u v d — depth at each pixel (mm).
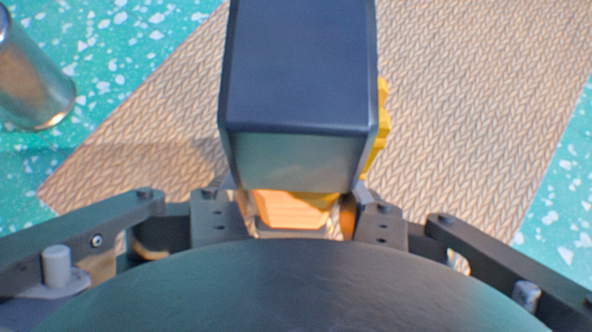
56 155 264
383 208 122
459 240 105
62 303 72
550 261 254
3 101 232
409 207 258
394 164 269
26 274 74
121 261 112
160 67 288
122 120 271
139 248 112
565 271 252
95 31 302
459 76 298
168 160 262
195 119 274
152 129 270
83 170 257
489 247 101
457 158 273
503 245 103
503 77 300
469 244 101
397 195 261
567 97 296
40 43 296
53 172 260
